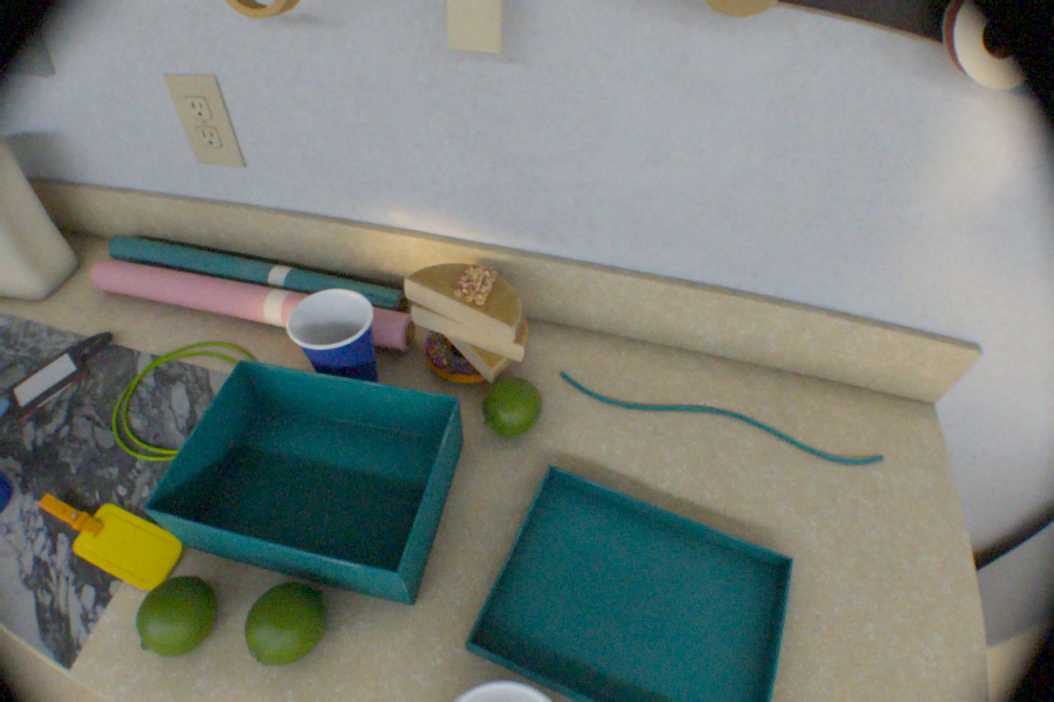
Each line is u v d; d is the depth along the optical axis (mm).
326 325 588
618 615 453
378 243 669
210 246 761
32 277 683
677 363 652
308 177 639
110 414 581
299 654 396
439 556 488
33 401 580
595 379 633
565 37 444
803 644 437
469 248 636
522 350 557
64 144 695
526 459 558
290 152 616
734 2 335
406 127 553
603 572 478
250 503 513
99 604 440
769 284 581
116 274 686
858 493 536
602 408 604
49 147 707
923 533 504
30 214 663
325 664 423
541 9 431
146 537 481
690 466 556
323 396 550
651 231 572
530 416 542
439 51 482
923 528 508
